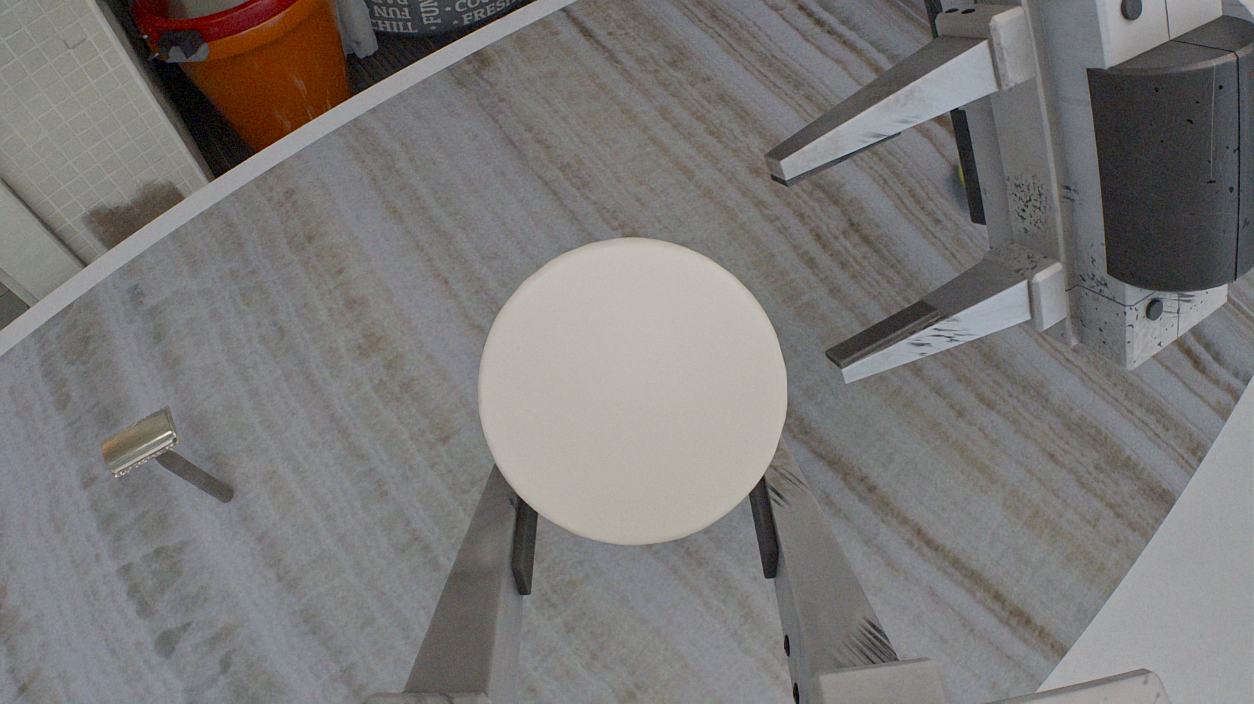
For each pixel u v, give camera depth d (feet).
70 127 2.014
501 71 2.017
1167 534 1.485
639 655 1.377
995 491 1.528
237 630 1.363
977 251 1.797
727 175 1.872
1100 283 0.599
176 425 1.546
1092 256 0.594
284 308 1.680
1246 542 1.472
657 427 0.385
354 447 1.540
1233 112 0.437
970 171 0.903
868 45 2.112
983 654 1.378
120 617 1.355
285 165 1.865
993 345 1.682
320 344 1.642
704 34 2.103
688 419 0.384
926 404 1.614
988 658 1.374
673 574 1.446
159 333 1.644
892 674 0.304
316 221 1.787
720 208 1.827
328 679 1.333
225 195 1.825
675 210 1.820
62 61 1.841
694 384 0.382
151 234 1.770
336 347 1.640
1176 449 1.574
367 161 1.871
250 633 1.362
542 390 0.386
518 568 0.404
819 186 1.867
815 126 0.547
